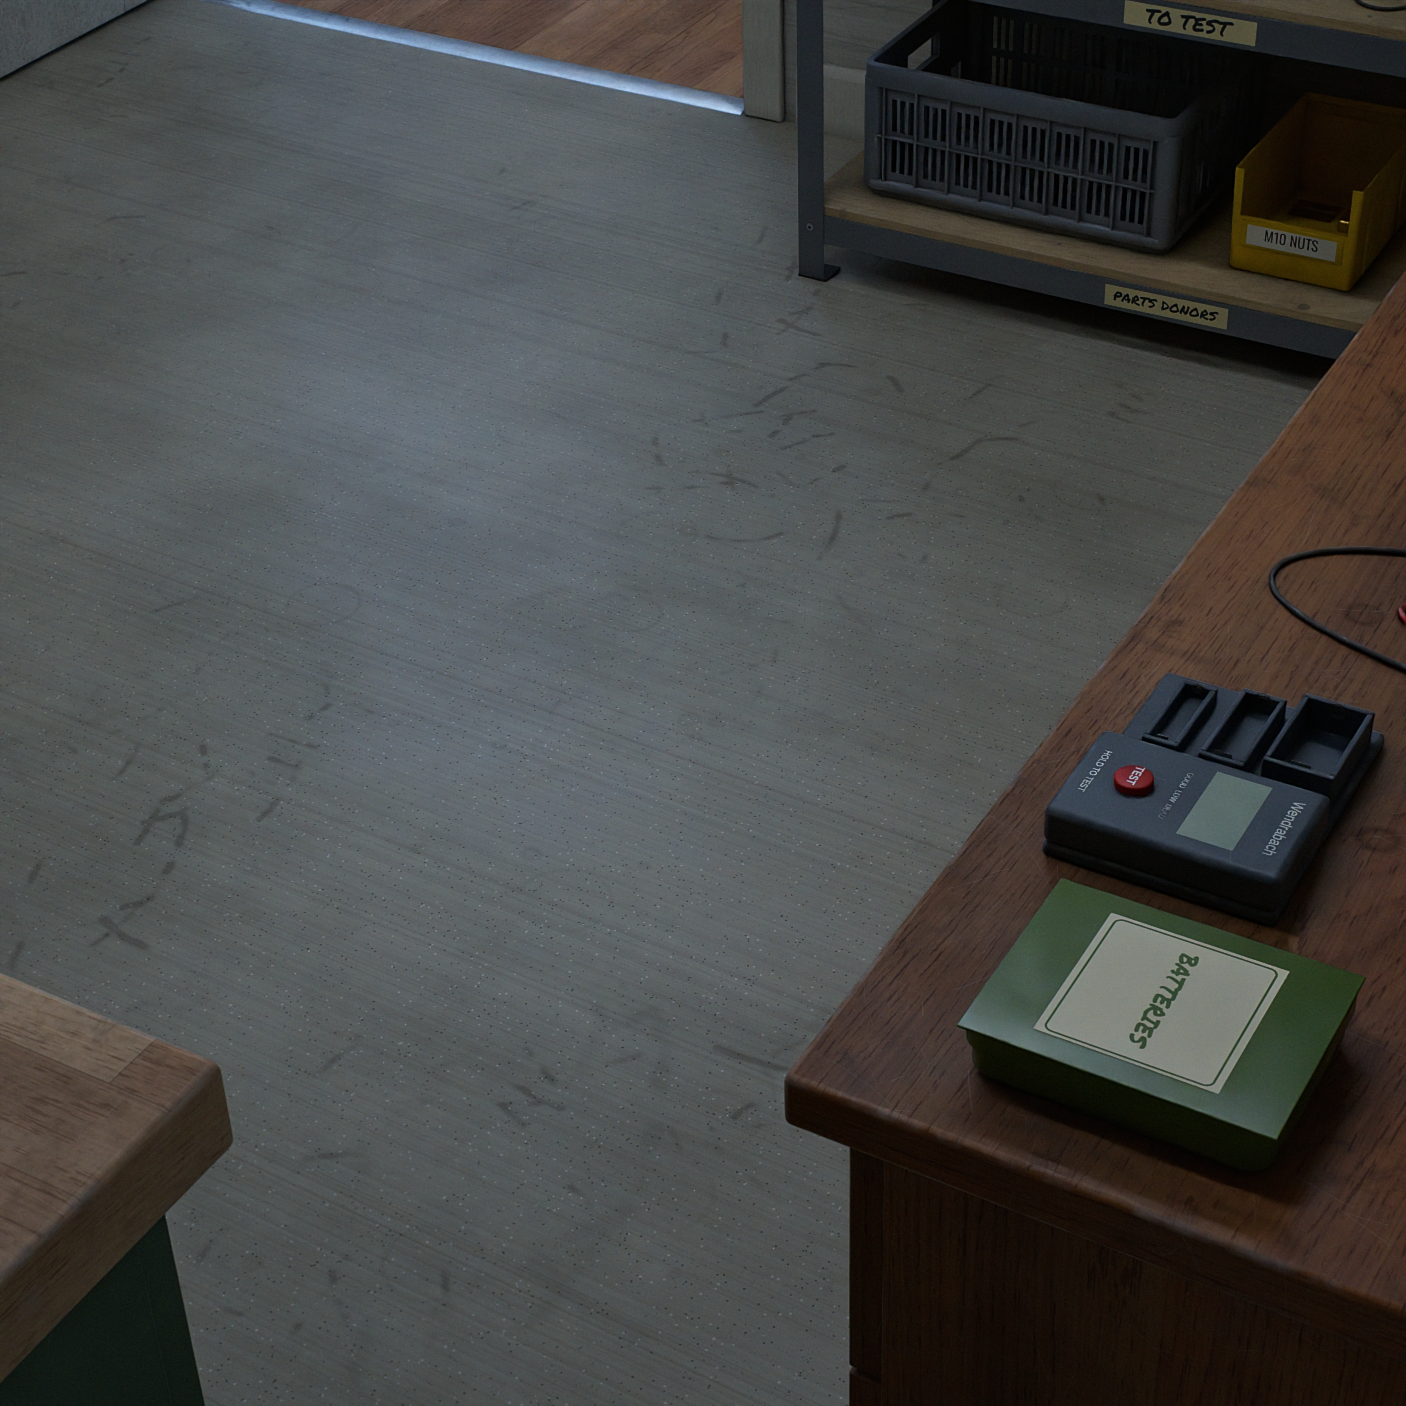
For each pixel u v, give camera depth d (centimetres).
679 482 292.3
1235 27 284.9
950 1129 106.3
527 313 325.2
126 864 241.4
